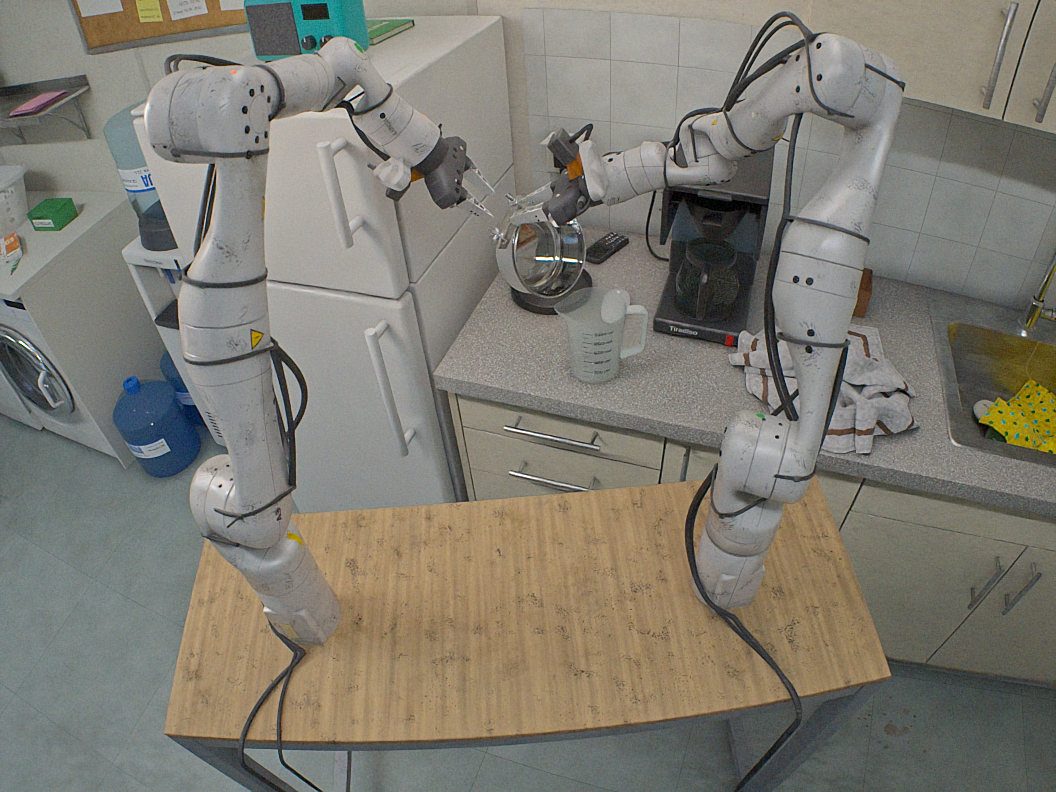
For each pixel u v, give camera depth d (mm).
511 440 1461
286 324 1374
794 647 860
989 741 1486
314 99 721
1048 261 1281
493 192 1047
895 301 1427
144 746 1634
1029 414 1360
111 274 2166
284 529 741
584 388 1281
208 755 871
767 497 725
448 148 936
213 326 599
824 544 973
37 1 1687
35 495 2329
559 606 936
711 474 831
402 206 1149
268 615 849
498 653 889
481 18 1341
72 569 2078
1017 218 1252
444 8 1405
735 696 819
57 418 2426
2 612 1940
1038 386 1370
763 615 900
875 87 582
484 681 861
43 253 1933
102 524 2221
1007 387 1412
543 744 1651
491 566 989
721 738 1622
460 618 930
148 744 1640
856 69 572
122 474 2394
